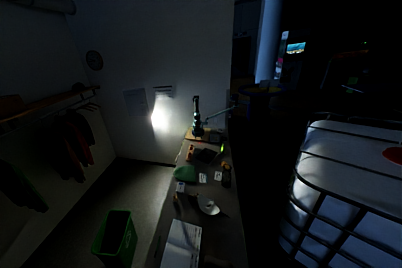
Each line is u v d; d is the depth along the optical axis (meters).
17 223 1.587
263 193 2.015
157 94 2.143
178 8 1.581
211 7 1.484
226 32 1.537
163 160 2.744
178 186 1.263
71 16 2.039
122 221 1.668
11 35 1.529
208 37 1.611
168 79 1.986
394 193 0.771
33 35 1.715
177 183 1.294
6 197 1.501
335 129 1.311
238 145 3.013
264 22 5.436
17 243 1.588
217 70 1.732
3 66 1.473
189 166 1.469
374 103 3.673
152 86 2.115
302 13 11.135
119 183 2.577
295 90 5.287
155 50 1.867
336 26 10.860
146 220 1.927
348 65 4.466
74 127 1.680
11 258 1.542
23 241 1.638
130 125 2.616
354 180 0.867
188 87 1.943
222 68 1.704
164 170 2.694
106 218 1.552
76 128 1.697
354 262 0.837
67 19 2.080
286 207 1.145
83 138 1.773
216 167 1.414
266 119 3.523
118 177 2.713
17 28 1.575
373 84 2.990
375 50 4.563
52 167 1.926
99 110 2.706
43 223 1.829
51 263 1.657
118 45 2.003
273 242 1.283
